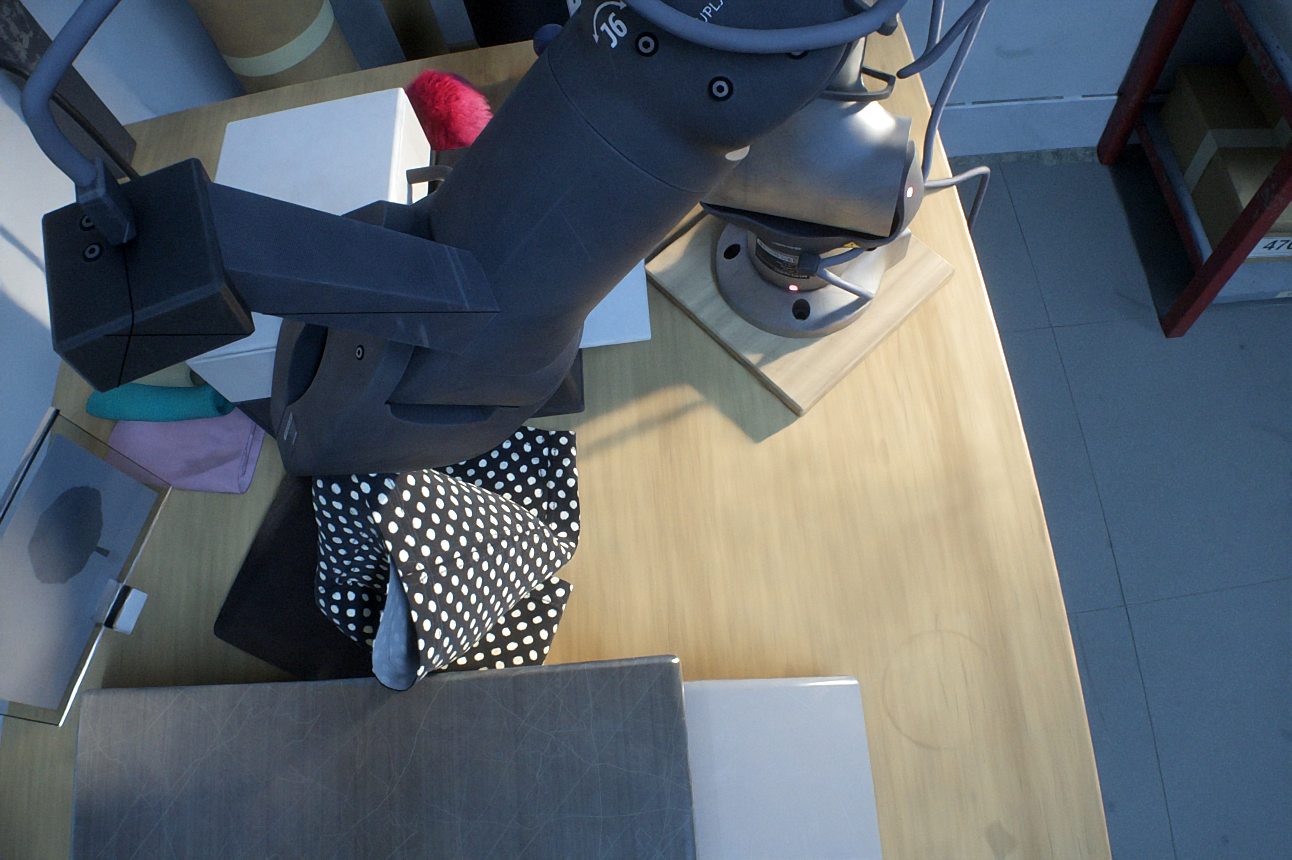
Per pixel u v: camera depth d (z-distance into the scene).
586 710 0.384
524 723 0.384
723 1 0.202
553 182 0.245
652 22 0.203
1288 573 1.298
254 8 0.692
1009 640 0.476
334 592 0.449
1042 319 1.520
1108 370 1.469
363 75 0.699
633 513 0.528
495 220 0.257
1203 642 1.275
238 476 0.549
